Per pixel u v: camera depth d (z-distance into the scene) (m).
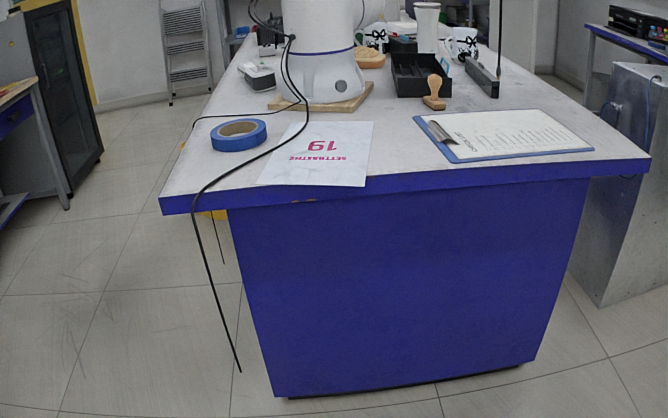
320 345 1.052
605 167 0.732
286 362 1.079
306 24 0.886
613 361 1.194
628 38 1.994
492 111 0.919
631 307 1.372
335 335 1.036
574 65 3.515
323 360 1.085
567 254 0.963
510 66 1.272
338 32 0.907
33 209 2.302
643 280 1.372
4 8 2.123
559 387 1.155
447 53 1.416
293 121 0.932
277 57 1.480
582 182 0.854
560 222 0.908
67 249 1.923
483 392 1.186
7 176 2.204
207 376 1.302
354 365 1.106
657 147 1.044
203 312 1.545
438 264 0.940
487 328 1.075
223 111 1.029
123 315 1.538
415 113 0.932
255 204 0.721
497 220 0.889
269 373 1.100
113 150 2.926
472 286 0.986
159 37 3.483
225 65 3.323
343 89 0.957
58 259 1.857
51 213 2.238
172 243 1.915
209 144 0.865
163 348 1.401
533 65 3.008
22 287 1.687
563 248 0.951
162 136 3.039
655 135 1.019
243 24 3.513
